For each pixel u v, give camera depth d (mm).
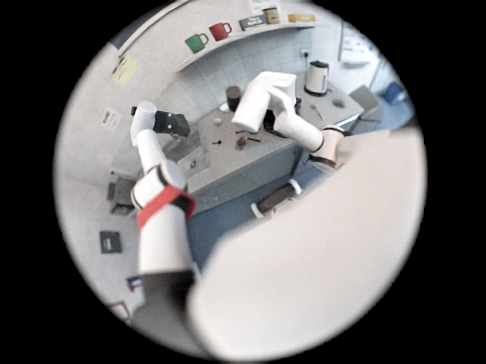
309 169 1266
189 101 671
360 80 650
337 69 578
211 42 353
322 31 252
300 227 50
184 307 53
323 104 511
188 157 1009
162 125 308
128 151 753
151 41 204
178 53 348
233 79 628
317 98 537
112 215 944
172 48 304
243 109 208
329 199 51
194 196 842
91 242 457
